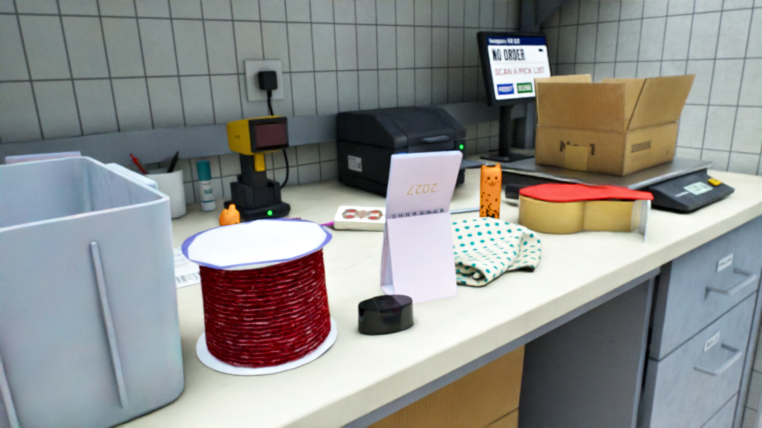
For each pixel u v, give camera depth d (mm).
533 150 1582
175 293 401
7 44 832
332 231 849
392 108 1180
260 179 948
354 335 515
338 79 1216
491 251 684
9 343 329
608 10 1372
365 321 510
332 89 1211
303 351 473
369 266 694
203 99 1037
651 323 893
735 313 1081
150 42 958
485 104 1462
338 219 843
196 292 628
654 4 1278
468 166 994
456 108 1396
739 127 1182
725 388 1145
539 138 1065
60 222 331
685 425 1033
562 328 1005
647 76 1324
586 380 983
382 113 1061
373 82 1278
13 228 315
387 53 1285
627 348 901
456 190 1103
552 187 866
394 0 1266
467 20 1425
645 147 980
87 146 884
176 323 405
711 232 833
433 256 584
